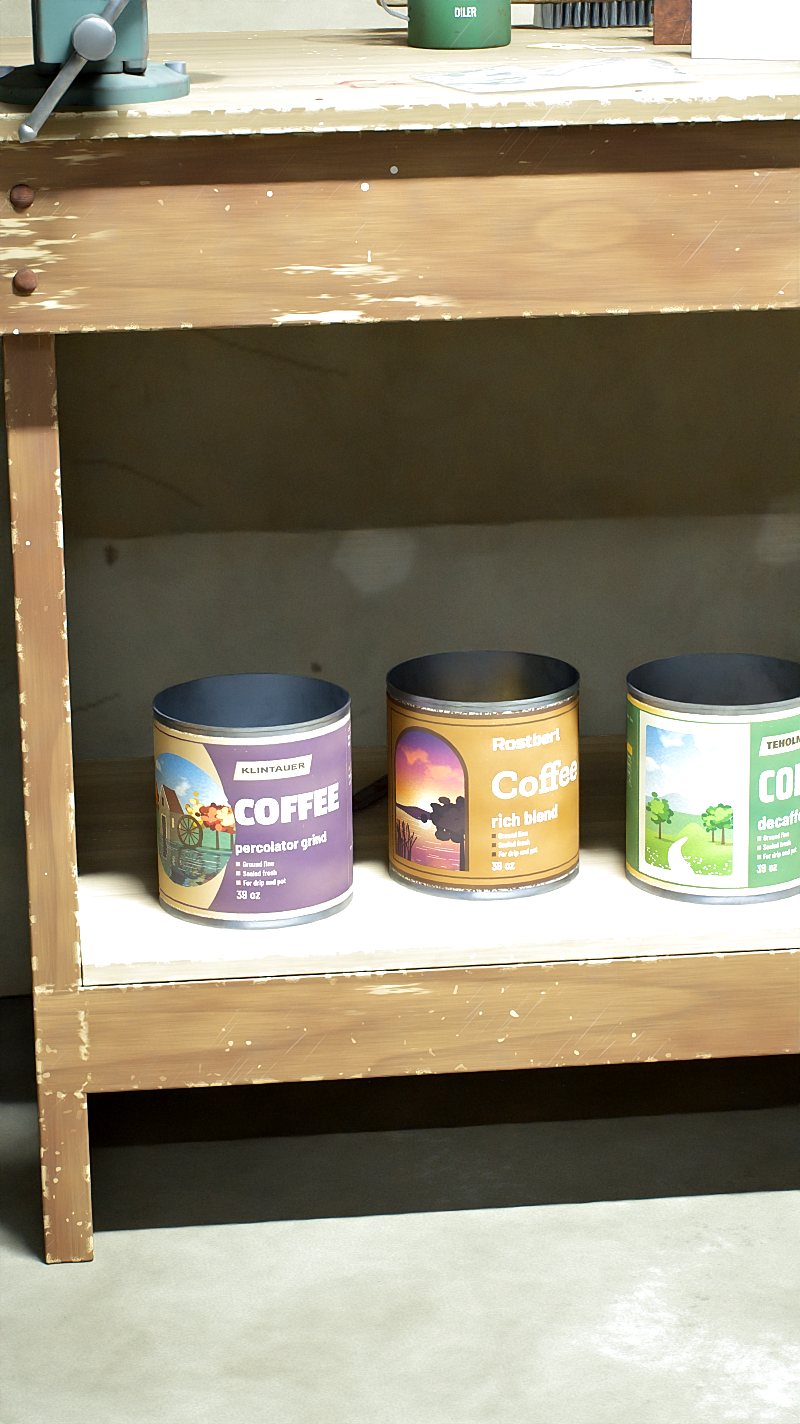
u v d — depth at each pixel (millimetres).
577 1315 2586
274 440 3103
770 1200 2780
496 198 2450
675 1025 2685
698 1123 2933
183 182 2422
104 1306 2612
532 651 3186
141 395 3078
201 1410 2449
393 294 2461
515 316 2475
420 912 2716
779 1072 3040
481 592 3165
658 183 2460
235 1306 2609
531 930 2672
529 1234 2725
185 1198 2800
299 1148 2894
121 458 3092
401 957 2644
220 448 3100
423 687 2833
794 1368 2498
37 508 2514
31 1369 2514
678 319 3114
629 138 2448
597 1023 2677
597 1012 2675
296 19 3001
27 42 2893
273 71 2629
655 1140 2900
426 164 2437
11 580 3112
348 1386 2481
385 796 3007
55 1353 2538
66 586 3119
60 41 2336
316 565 3140
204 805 2662
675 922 2685
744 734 2682
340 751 2688
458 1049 2670
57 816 2582
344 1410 2446
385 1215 2763
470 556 3154
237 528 3122
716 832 2705
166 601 3134
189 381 3079
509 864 2733
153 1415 2443
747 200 2470
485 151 2439
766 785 2698
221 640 3150
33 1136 2926
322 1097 3000
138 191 2420
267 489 3115
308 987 2642
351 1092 3010
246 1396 2469
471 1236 2723
